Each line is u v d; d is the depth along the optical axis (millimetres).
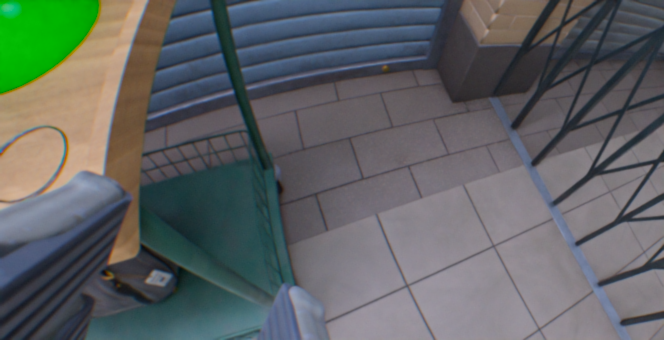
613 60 1965
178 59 452
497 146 1209
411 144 1019
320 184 802
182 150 563
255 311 482
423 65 1144
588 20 1458
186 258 146
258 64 678
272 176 608
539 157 1175
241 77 375
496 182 1142
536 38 1080
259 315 485
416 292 844
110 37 80
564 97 1540
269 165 599
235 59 339
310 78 848
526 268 1066
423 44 1060
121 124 78
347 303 728
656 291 1336
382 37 915
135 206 88
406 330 785
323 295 699
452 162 1078
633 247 1370
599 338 1095
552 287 1087
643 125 1816
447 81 1157
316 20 698
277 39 658
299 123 822
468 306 909
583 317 1099
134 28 82
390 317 776
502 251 1045
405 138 1015
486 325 913
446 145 1092
